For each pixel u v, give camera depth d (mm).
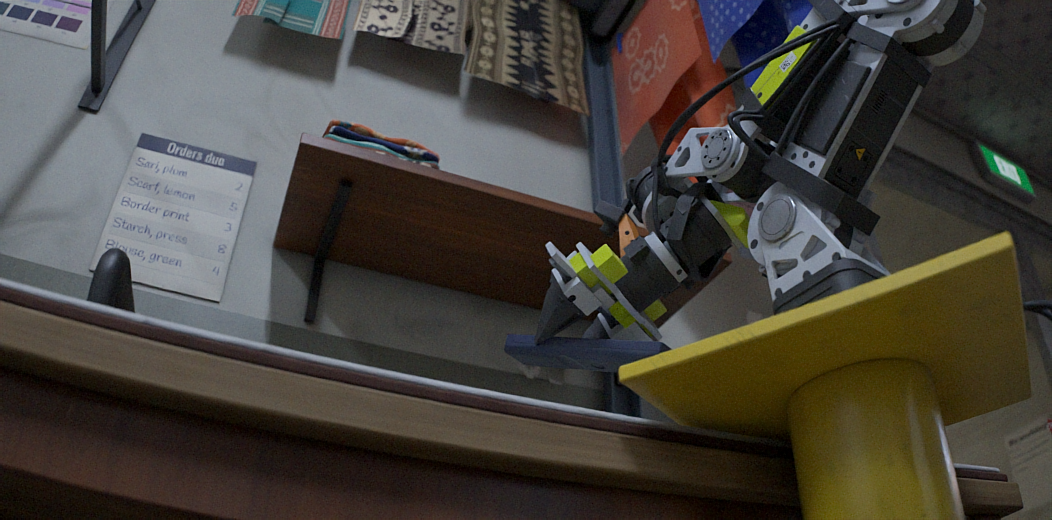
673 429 553
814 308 453
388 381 475
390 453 472
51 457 378
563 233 1166
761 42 1285
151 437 412
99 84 1178
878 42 584
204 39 1364
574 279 746
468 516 470
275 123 1329
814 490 485
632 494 527
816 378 514
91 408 404
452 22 1567
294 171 1047
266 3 1370
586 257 746
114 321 418
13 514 696
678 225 747
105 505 620
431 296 1272
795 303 573
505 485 492
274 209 1234
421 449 466
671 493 540
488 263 1230
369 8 1486
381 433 450
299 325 1143
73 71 1201
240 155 1261
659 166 785
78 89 1187
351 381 465
